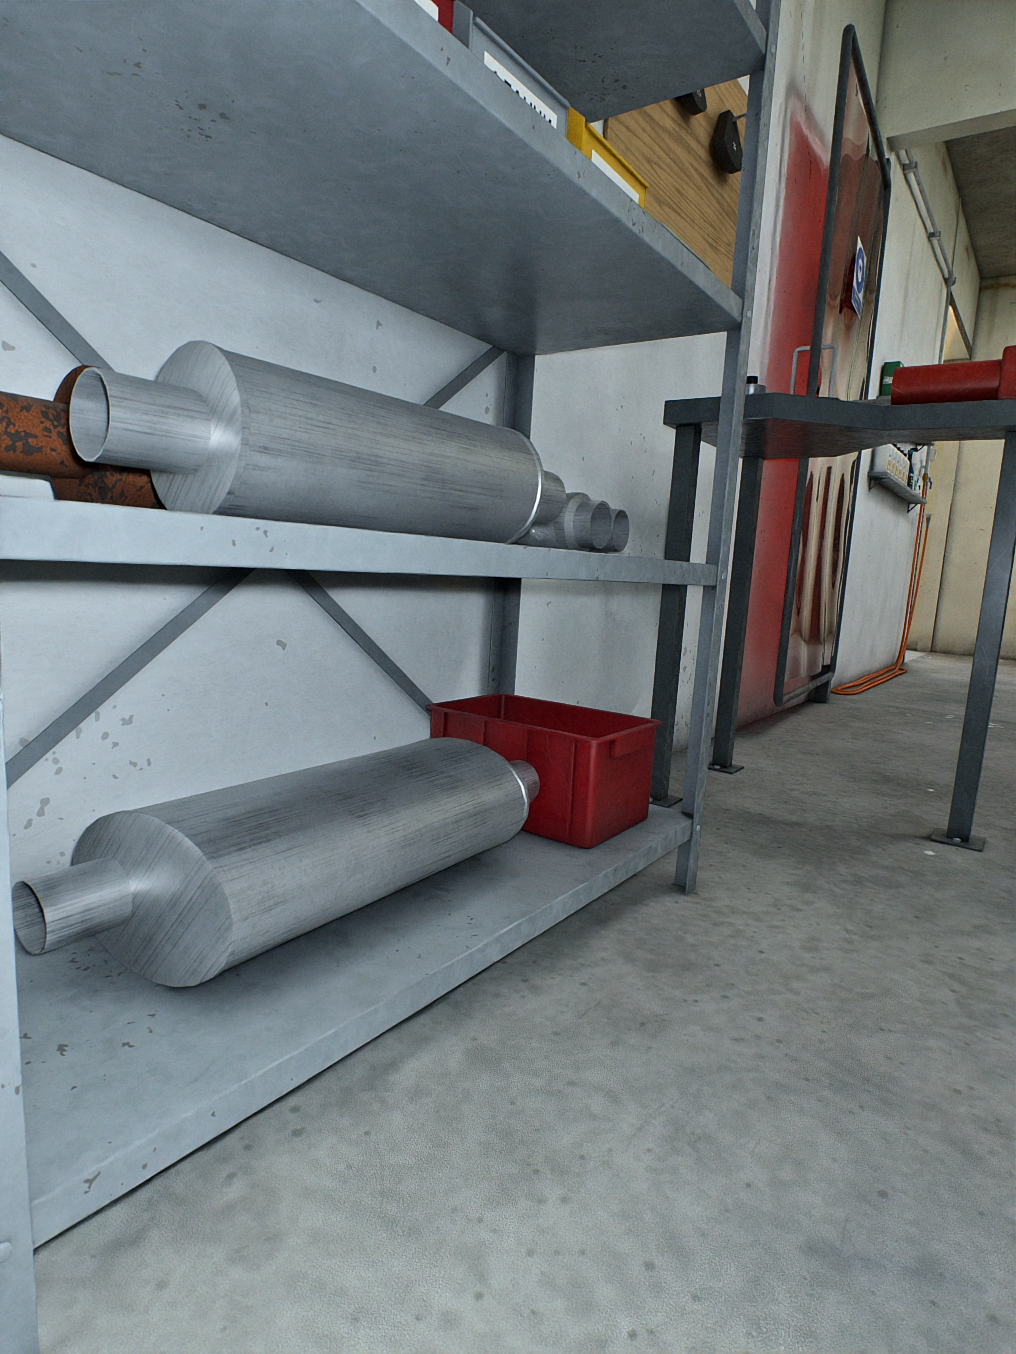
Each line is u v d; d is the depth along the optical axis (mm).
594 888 928
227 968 608
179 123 635
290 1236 546
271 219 814
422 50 530
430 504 688
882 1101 729
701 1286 525
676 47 1001
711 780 1870
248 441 527
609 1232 566
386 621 1164
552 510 884
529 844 1023
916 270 3916
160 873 618
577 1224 571
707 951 1009
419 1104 691
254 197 765
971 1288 532
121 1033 573
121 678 828
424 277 960
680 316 1047
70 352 754
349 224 817
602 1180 615
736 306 1038
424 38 530
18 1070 399
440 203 757
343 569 540
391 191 737
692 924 1086
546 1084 728
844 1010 885
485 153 658
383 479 633
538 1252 545
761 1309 510
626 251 845
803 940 1055
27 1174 410
